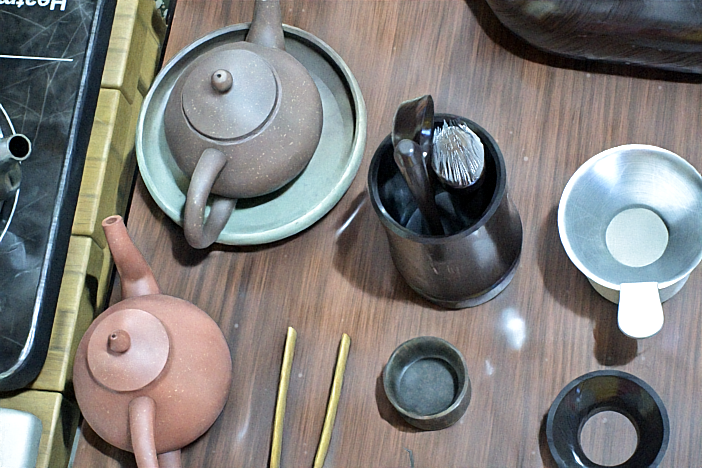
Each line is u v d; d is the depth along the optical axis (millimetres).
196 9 1026
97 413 898
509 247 899
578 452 890
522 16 936
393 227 845
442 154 818
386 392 896
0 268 984
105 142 1052
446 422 910
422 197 814
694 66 931
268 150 924
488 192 936
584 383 893
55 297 996
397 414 923
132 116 1124
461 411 912
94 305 1046
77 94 1014
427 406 917
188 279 969
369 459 917
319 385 936
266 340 949
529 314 929
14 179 921
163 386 883
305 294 954
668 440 873
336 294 951
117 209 1109
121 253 917
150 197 990
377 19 1004
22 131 1011
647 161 891
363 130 956
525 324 928
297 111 930
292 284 958
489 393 918
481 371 923
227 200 954
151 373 875
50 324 991
